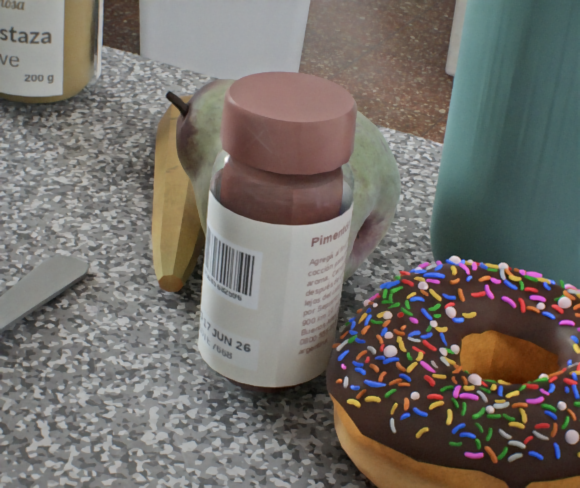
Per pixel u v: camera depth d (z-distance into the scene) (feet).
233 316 1.282
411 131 9.200
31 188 1.705
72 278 1.499
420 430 1.122
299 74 1.278
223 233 1.250
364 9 11.443
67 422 1.282
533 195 1.378
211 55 8.784
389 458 1.152
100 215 1.659
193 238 1.530
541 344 1.276
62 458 1.232
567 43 1.288
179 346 1.419
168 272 1.482
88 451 1.246
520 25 1.308
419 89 9.912
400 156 1.903
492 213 1.414
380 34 10.911
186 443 1.272
